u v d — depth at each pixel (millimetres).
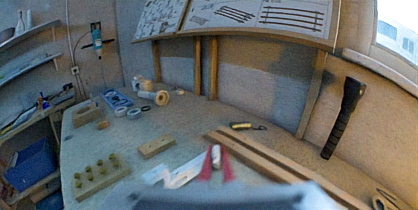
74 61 1001
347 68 250
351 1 140
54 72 901
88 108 557
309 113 363
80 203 245
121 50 1230
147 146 368
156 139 391
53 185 1022
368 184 263
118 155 342
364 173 303
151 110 571
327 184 261
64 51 877
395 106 176
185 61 684
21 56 558
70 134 453
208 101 633
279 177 288
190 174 288
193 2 373
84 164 335
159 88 799
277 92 443
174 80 818
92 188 261
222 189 87
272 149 386
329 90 316
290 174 290
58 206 924
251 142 376
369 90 225
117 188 89
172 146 396
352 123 297
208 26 350
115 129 467
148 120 508
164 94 604
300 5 188
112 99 671
